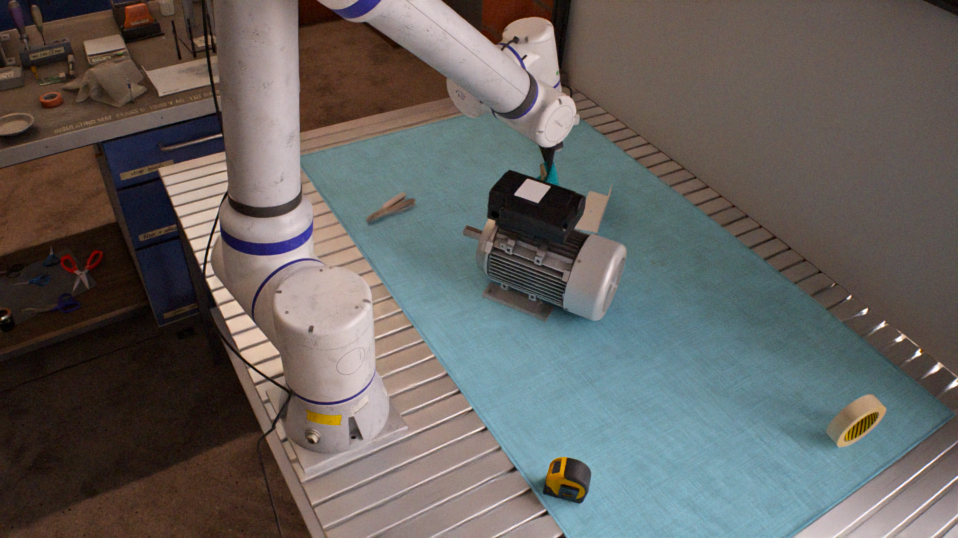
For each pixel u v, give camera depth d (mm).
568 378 1427
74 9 3258
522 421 1343
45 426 2158
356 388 1199
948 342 1480
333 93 3813
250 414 2247
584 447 1306
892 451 1329
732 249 1764
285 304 1121
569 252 1471
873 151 1505
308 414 1218
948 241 1416
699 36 1828
